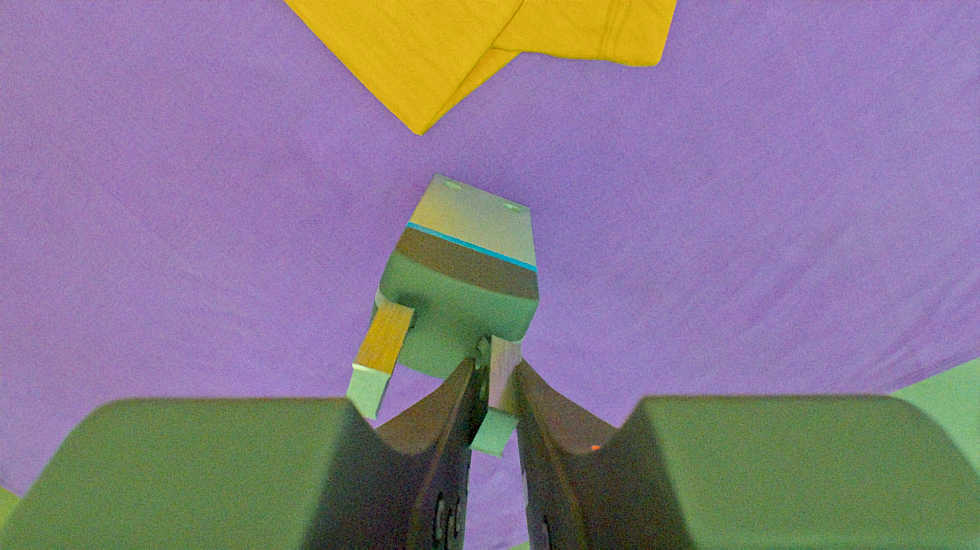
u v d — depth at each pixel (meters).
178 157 0.223
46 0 0.194
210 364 0.284
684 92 0.197
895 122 0.198
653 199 0.219
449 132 0.210
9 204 0.240
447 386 0.107
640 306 0.247
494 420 0.114
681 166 0.211
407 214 0.230
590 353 0.264
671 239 0.228
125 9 0.194
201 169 0.225
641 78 0.195
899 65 0.188
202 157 0.222
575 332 0.258
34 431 0.322
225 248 0.245
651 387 0.273
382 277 0.146
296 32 0.194
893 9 0.179
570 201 0.222
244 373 0.286
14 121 0.219
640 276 0.239
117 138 0.220
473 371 0.132
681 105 0.199
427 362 0.152
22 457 0.336
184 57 0.202
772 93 0.195
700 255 0.232
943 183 0.208
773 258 0.230
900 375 0.259
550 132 0.208
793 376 0.263
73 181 0.232
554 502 0.068
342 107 0.208
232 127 0.215
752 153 0.207
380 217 0.232
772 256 0.230
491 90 0.201
